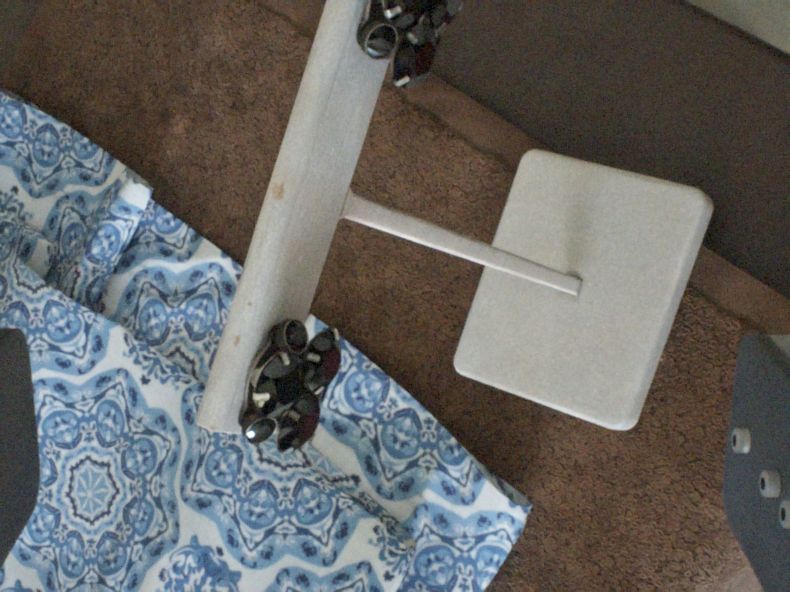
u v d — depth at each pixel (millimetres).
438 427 340
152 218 405
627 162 328
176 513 385
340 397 360
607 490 321
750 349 127
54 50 437
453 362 347
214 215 395
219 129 396
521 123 345
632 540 316
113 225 403
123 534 398
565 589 324
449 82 358
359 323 364
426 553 341
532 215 327
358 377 358
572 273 320
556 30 341
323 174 209
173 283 399
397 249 359
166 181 406
